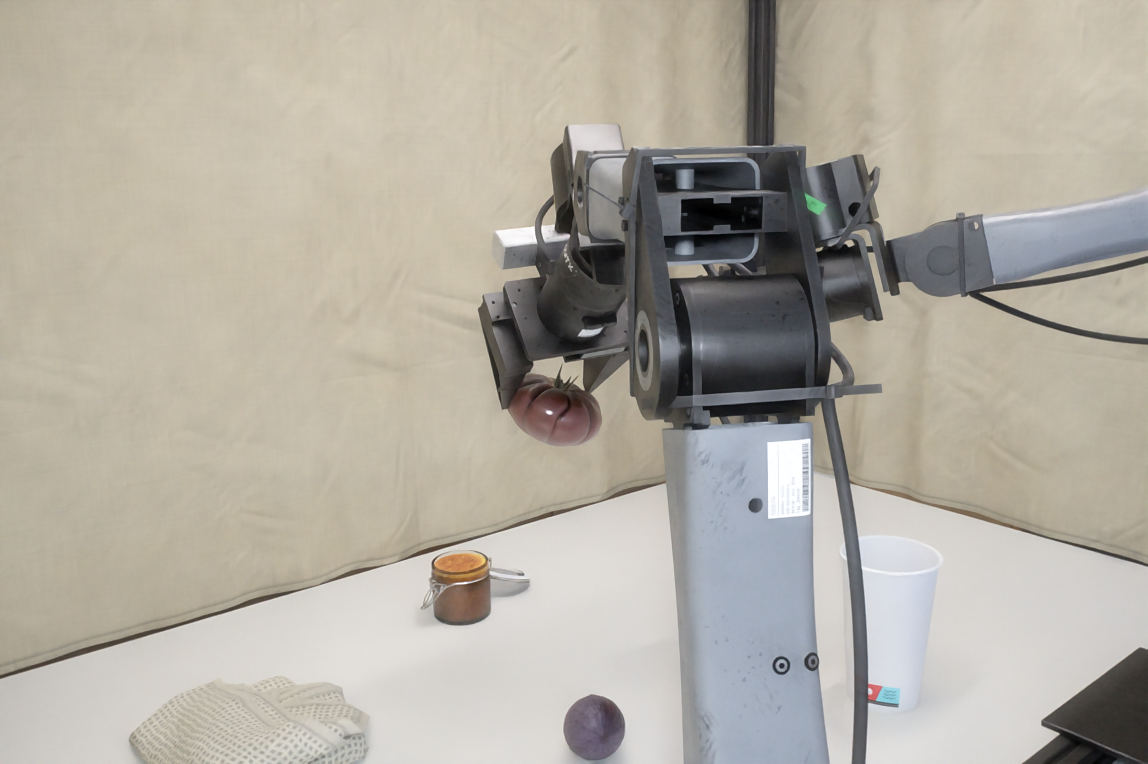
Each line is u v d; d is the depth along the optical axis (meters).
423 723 0.886
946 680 0.935
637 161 0.435
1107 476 1.211
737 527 0.433
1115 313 1.174
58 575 1.013
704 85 1.468
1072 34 1.159
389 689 0.946
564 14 1.293
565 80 1.311
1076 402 1.225
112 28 0.961
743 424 0.484
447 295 1.249
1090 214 0.719
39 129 0.938
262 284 1.095
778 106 1.525
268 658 1.011
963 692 0.913
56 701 0.936
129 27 0.970
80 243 0.976
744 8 1.499
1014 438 1.300
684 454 0.433
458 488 1.306
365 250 1.162
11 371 0.954
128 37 0.971
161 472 1.059
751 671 0.437
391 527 1.241
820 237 0.805
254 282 1.091
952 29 1.278
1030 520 1.297
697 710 0.437
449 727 0.879
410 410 1.243
